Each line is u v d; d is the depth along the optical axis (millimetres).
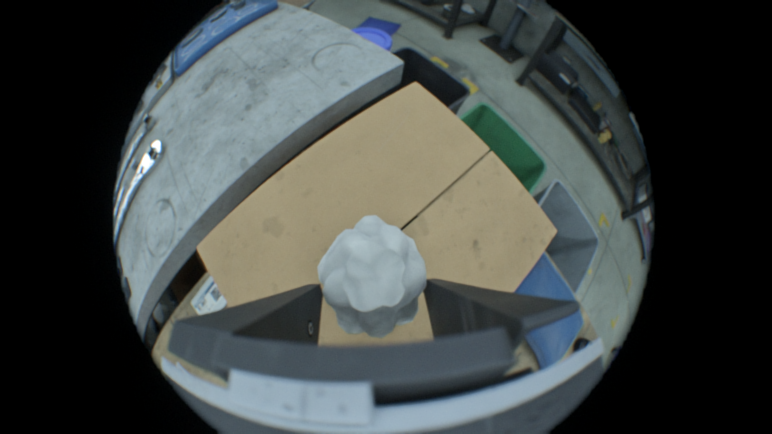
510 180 212
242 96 280
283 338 67
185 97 281
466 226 198
